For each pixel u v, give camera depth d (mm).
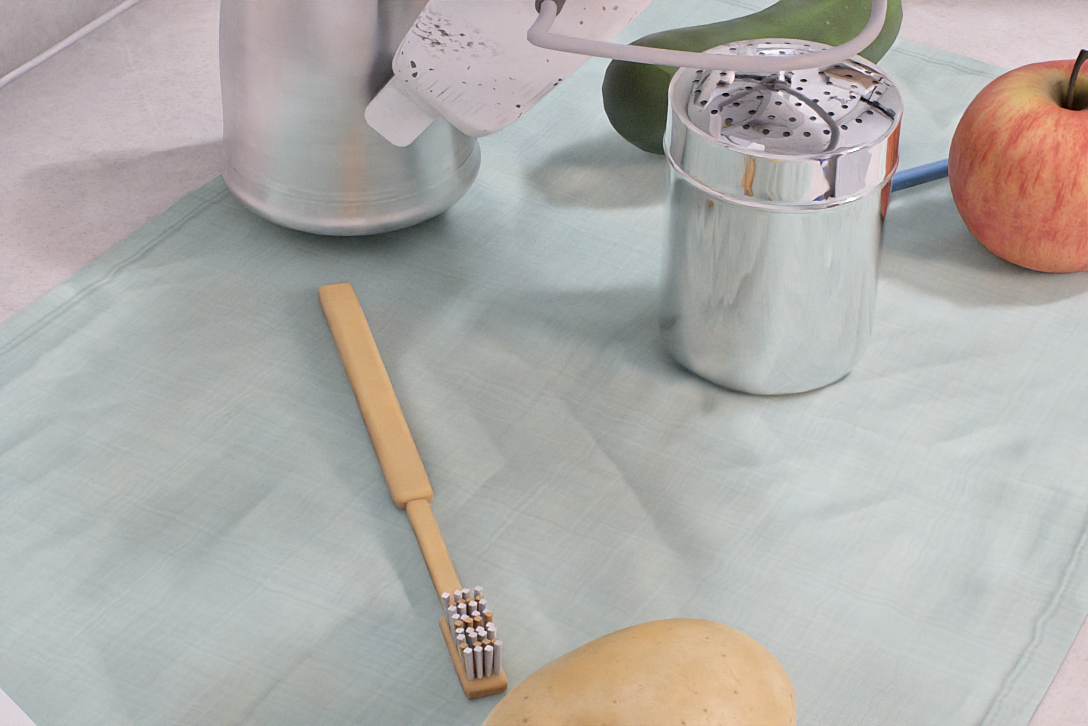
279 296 720
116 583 610
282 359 693
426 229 753
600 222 759
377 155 711
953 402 682
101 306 713
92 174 778
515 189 774
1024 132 703
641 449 661
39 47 840
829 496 645
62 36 850
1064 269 727
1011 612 607
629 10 600
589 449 660
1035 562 624
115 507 635
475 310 710
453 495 642
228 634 594
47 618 598
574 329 700
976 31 875
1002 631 601
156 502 637
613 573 617
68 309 712
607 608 605
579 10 599
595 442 663
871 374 693
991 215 718
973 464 654
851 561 623
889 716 575
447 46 609
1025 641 598
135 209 761
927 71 847
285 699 576
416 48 611
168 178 777
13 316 708
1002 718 575
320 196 718
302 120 702
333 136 704
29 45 834
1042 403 682
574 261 739
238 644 591
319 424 667
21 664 584
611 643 525
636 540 628
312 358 693
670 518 636
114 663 585
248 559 618
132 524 629
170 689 578
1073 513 637
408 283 723
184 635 594
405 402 677
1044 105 707
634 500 642
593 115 816
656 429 668
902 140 806
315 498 640
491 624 577
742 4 887
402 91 677
